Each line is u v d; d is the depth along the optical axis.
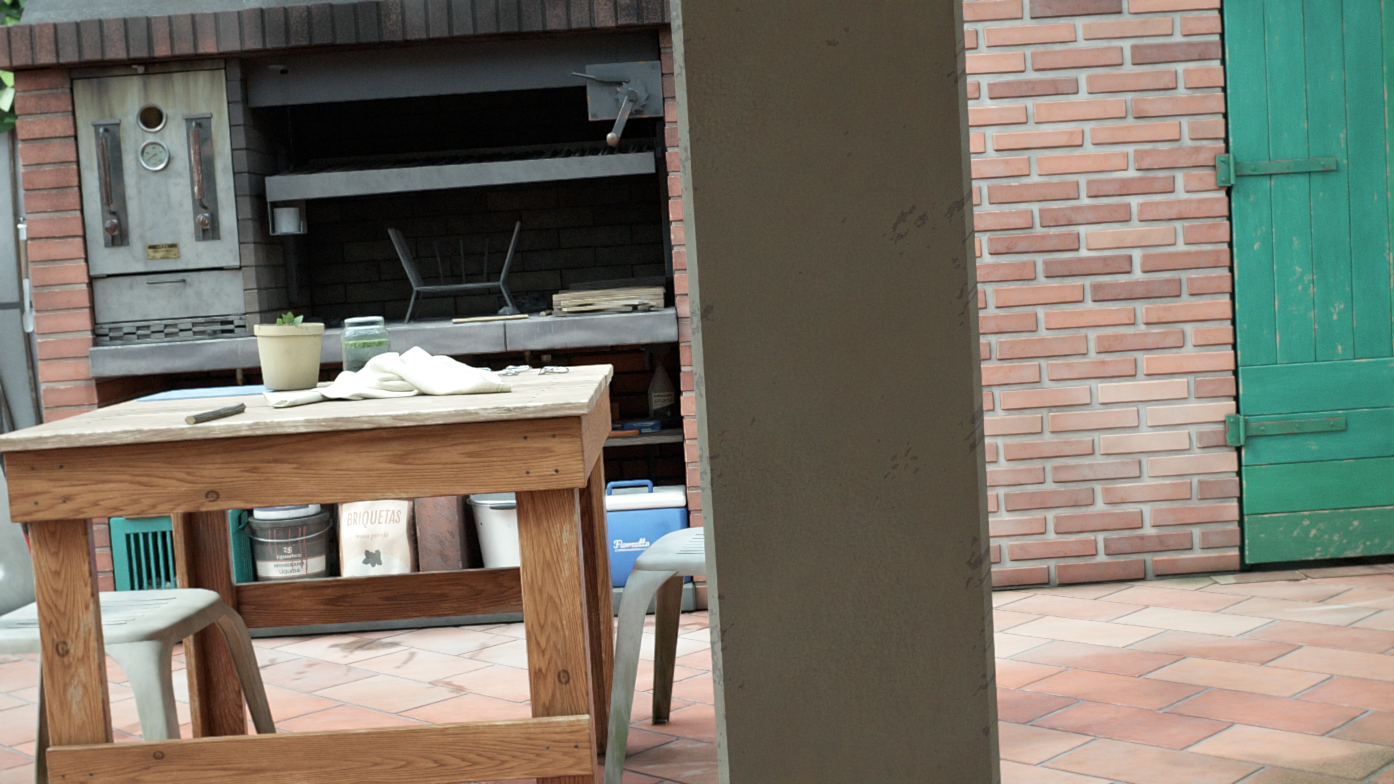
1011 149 4.936
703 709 3.934
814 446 1.155
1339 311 4.978
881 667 1.168
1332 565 5.090
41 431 2.786
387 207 5.637
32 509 2.748
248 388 3.511
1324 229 4.958
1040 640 4.393
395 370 3.058
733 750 1.172
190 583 3.546
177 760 2.784
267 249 5.105
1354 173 4.945
